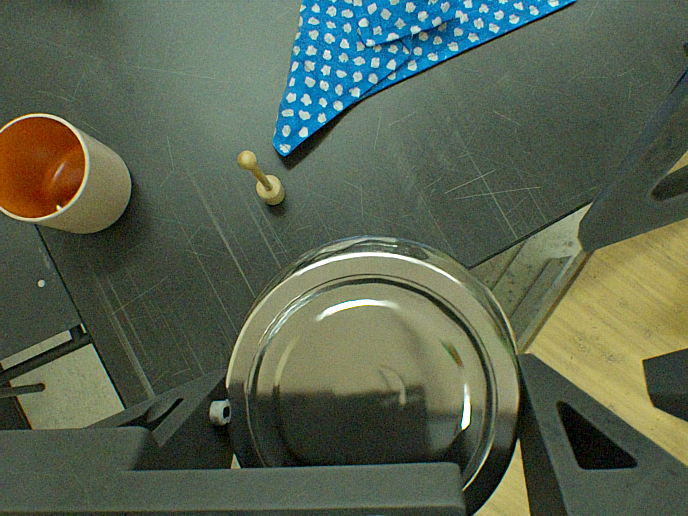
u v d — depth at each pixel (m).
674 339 0.593
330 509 0.075
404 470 0.078
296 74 0.421
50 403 1.158
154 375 0.423
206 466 0.116
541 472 0.111
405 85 0.438
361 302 0.125
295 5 0.445
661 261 0.600
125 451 0.088
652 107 0.435
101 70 0.442
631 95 0.436
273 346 0.126
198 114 0.438
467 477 0.118
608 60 0.438
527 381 0.121
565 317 0.597
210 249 0.430
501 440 0.118
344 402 0.122
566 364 0.593
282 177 0.434
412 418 0.121
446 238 0.428
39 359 0.744
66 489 0.083
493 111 0.436
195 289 0.427
